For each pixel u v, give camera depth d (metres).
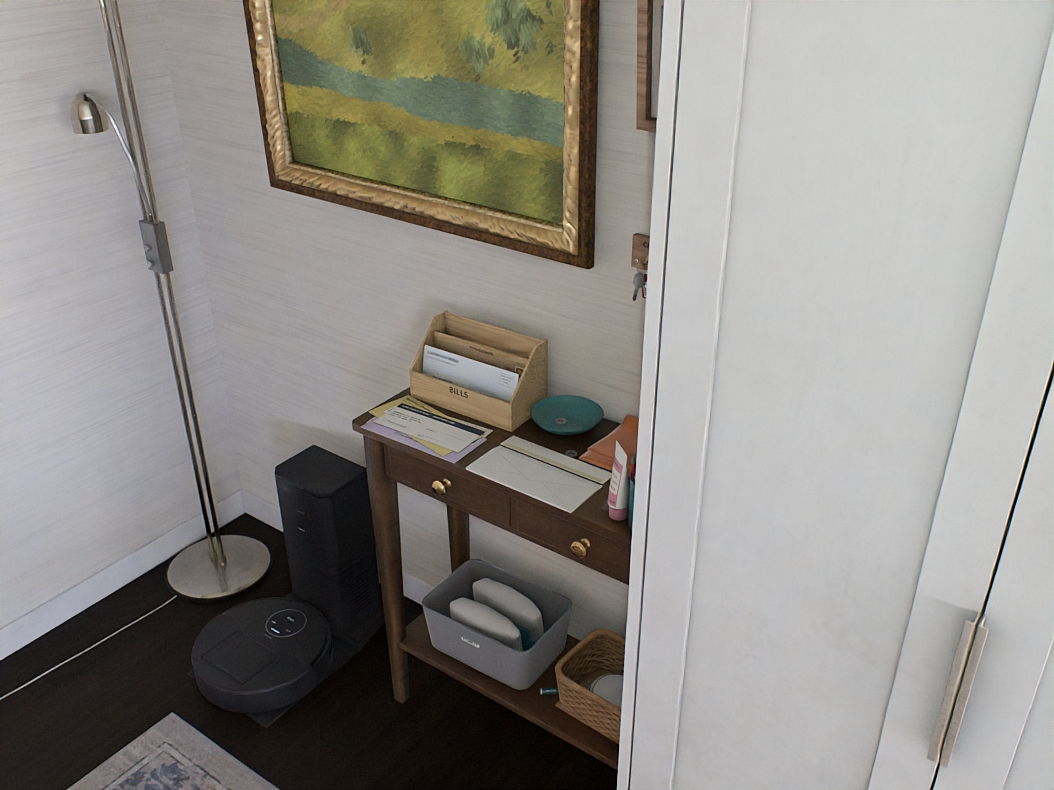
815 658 1.164
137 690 2.456
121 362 2.598
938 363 0.932
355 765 2.253
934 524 0.994
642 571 1.269
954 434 0.944
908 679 1.089
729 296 1.038
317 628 2.512
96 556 2.711
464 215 2.003
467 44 1.855
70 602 2.669
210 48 2.340
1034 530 0.934
